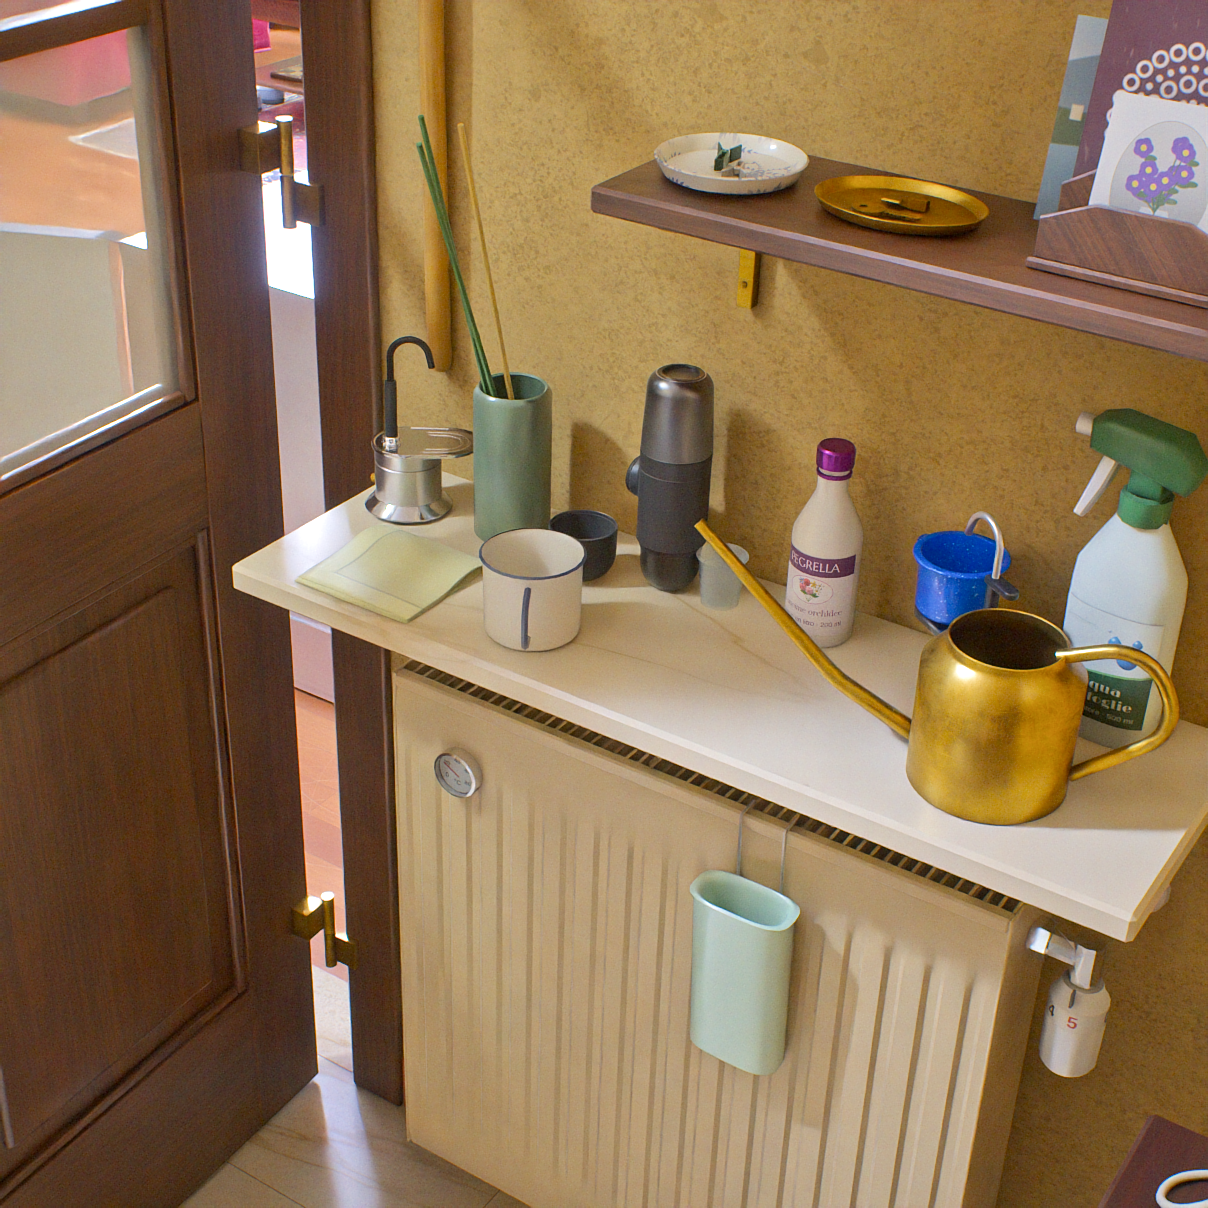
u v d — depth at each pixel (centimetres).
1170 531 132.7
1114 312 115.6
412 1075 192.6
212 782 192.4
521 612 146.8
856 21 135.3
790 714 142.5
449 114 159.2
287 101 588.1
